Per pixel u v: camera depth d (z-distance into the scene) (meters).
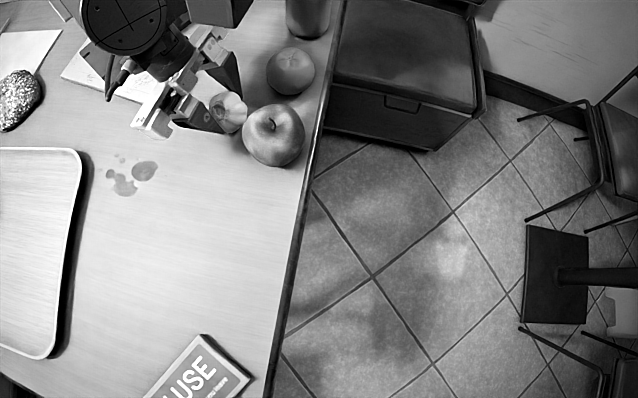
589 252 1.062
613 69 0.811
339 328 0.958
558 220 1.093
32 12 0.400
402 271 1.015
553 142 1.195
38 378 0.251
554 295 0.984
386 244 1.037
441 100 0.708
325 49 0.380
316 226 1.043
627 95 0.897
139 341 0.277
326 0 0.318
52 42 0.373
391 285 1.002
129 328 0.279
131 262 0.298
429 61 0.721
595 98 1.003
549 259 1.022
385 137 1.014
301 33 0.368
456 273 1.020
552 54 0.882
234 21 0.134
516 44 0.907
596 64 0.830
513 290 1.009
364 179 1.094
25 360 0.255
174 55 0.226
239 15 0.135
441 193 1.095
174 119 0.272
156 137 0.243
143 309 0.286
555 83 1.022
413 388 0.909
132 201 0.316
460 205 1.089
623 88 0.873
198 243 0.308
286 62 0.312
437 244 1.045
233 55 0.289
